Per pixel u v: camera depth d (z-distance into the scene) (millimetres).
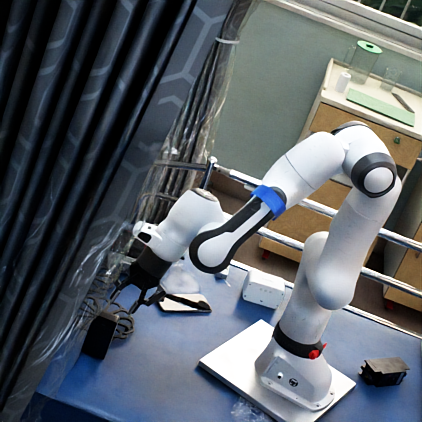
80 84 1384
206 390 2733
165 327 2904
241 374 2803
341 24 4859
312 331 2742
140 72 1482
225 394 2745
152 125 1391
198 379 2760
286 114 5107
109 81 1385
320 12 4897
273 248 4816
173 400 2656
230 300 3121
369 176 2452
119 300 2946
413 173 5117
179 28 1332
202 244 2472
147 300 2648
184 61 1350
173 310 2970
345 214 2611
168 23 1465
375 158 2452
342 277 2605
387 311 4872
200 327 2956
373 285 5034
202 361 2796
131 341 2800
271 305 3152
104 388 2605
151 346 2809
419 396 3016
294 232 4765
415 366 3139
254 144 5199
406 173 4577
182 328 2925
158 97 1368
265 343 2960
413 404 2975
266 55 5004
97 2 1285
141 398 2621
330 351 3069
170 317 2953
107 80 1357
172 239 2561
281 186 2478
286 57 4991
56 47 1284
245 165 5253
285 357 2773
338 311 3276
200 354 2851
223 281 3200
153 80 1344
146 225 2610
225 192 5328
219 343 2921
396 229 5090
